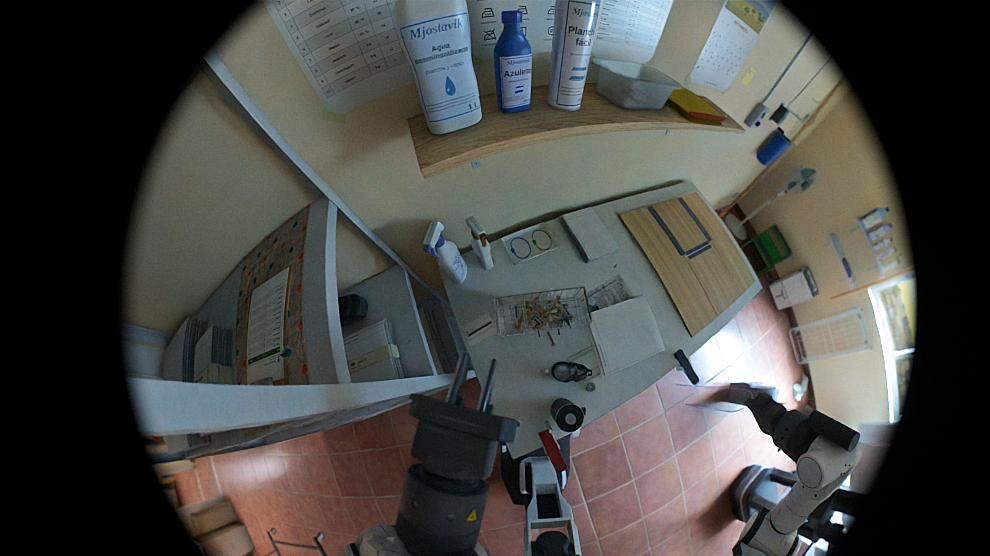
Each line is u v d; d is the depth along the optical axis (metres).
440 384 0.575
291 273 0.271
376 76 0.200
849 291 0.696
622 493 1.174
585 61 0.205
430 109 0.223
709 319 0.669
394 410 1.377
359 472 1.211
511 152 0.480
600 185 0.755
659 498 1.132
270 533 0.758
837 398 0.801
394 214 0.497
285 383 0.215
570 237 0.783
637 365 0.644
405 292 0.642
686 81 0.346
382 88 0.224
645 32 0.219
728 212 1.923
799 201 1.063
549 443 0.564
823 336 1.010
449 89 0.204
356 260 0.566
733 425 1.252
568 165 0.596
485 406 0.202
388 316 0.620
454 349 0.943
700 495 1.092
